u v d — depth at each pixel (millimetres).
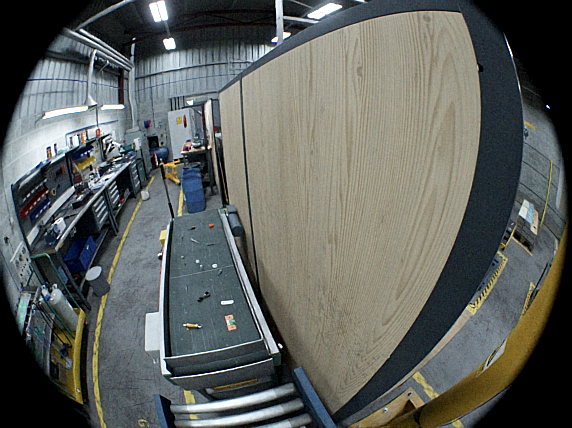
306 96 459
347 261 444
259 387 1261
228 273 1197
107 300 1849
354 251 414
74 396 438
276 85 602
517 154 98
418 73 189
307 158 526
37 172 1313
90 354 1136
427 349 238
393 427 687
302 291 744
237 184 1679
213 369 703
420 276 260
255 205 1192
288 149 624
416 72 191
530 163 3940
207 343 793
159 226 3355
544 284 160
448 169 195
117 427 510
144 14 3313
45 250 1151
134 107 5263
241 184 1501
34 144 1119
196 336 820
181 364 663
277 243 925
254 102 854
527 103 2745
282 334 1242
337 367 563
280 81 569
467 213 179
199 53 6299
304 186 574
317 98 420
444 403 410
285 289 952
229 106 1465
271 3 4765
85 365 977
